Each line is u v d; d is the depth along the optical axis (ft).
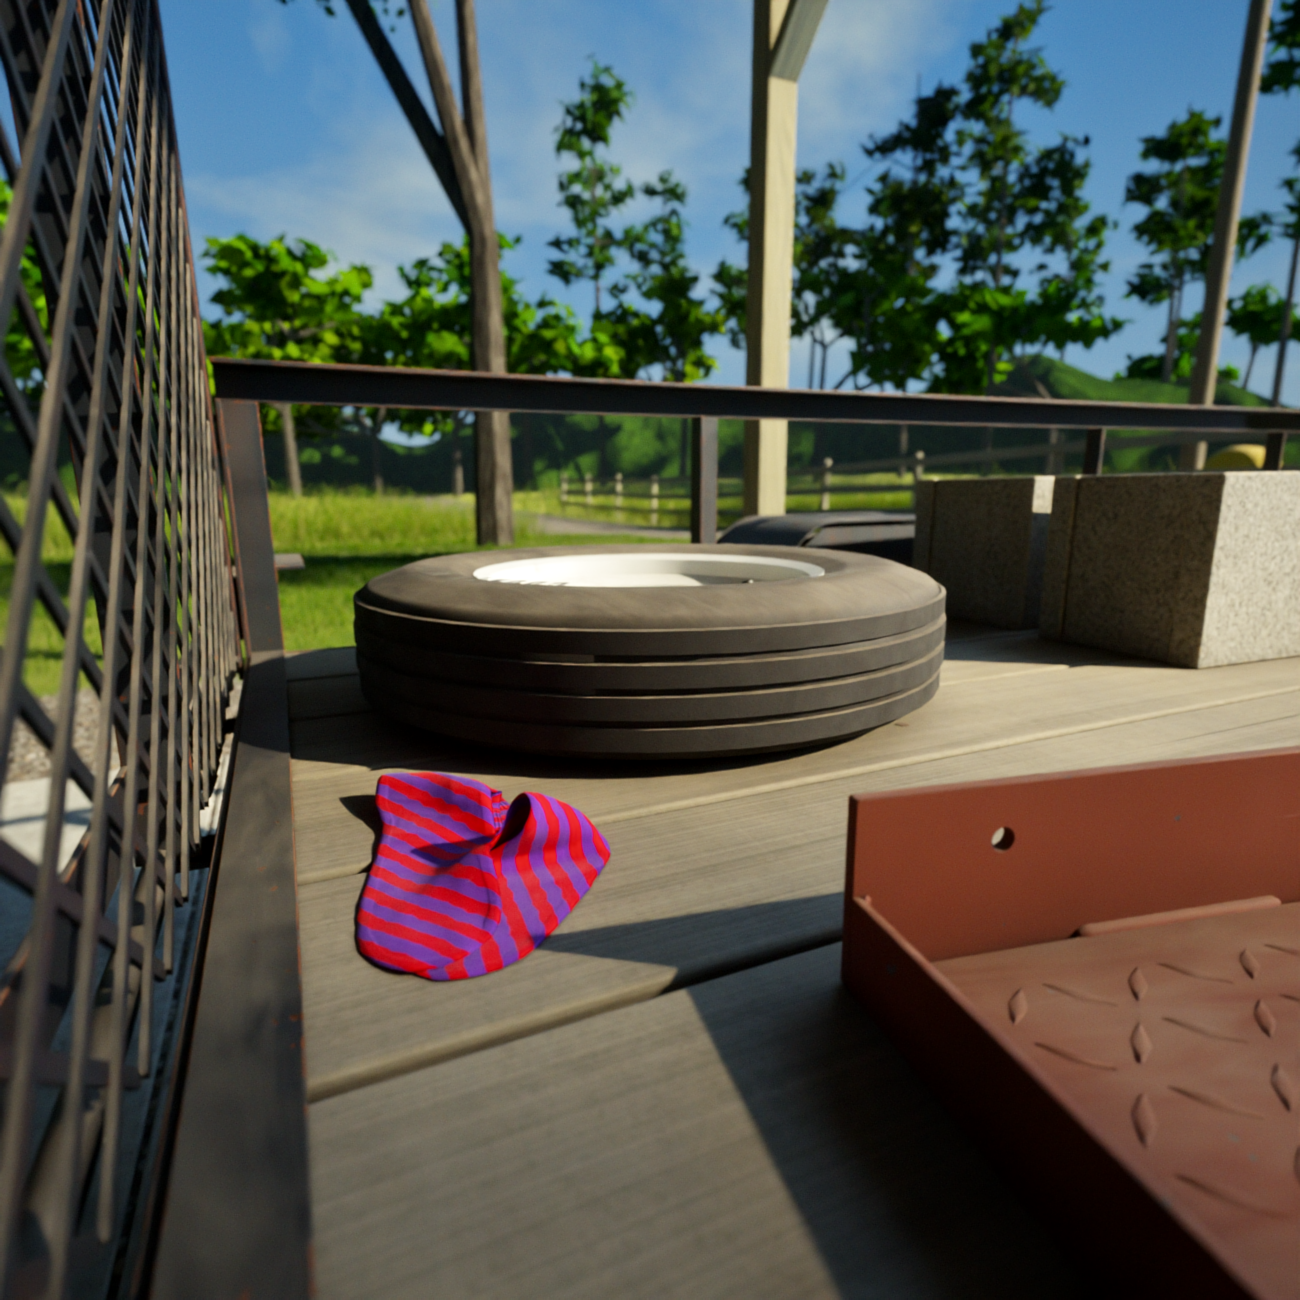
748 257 7.107
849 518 4.381
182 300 2.228
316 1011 0.956
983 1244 0.662
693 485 3.623
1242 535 2.582
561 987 0.994
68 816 4.995
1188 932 1.061
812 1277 0.635
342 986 1.002
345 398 2.968
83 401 1.302
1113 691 2.375
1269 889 1.134
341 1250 0.661
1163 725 2.042
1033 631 3.343
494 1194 0.709
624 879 1.263
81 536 0.813
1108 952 1.016
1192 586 2.618
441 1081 0.842
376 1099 0.819
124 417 1.127
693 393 3.553
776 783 1.667
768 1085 0.832
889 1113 0.795
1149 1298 0.573
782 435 7.295
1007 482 3.346
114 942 0.793
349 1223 0.684
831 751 1.861
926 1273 0.638
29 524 0.649
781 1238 0.666
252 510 2.908
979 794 0.975
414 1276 0.639
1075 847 1.030
